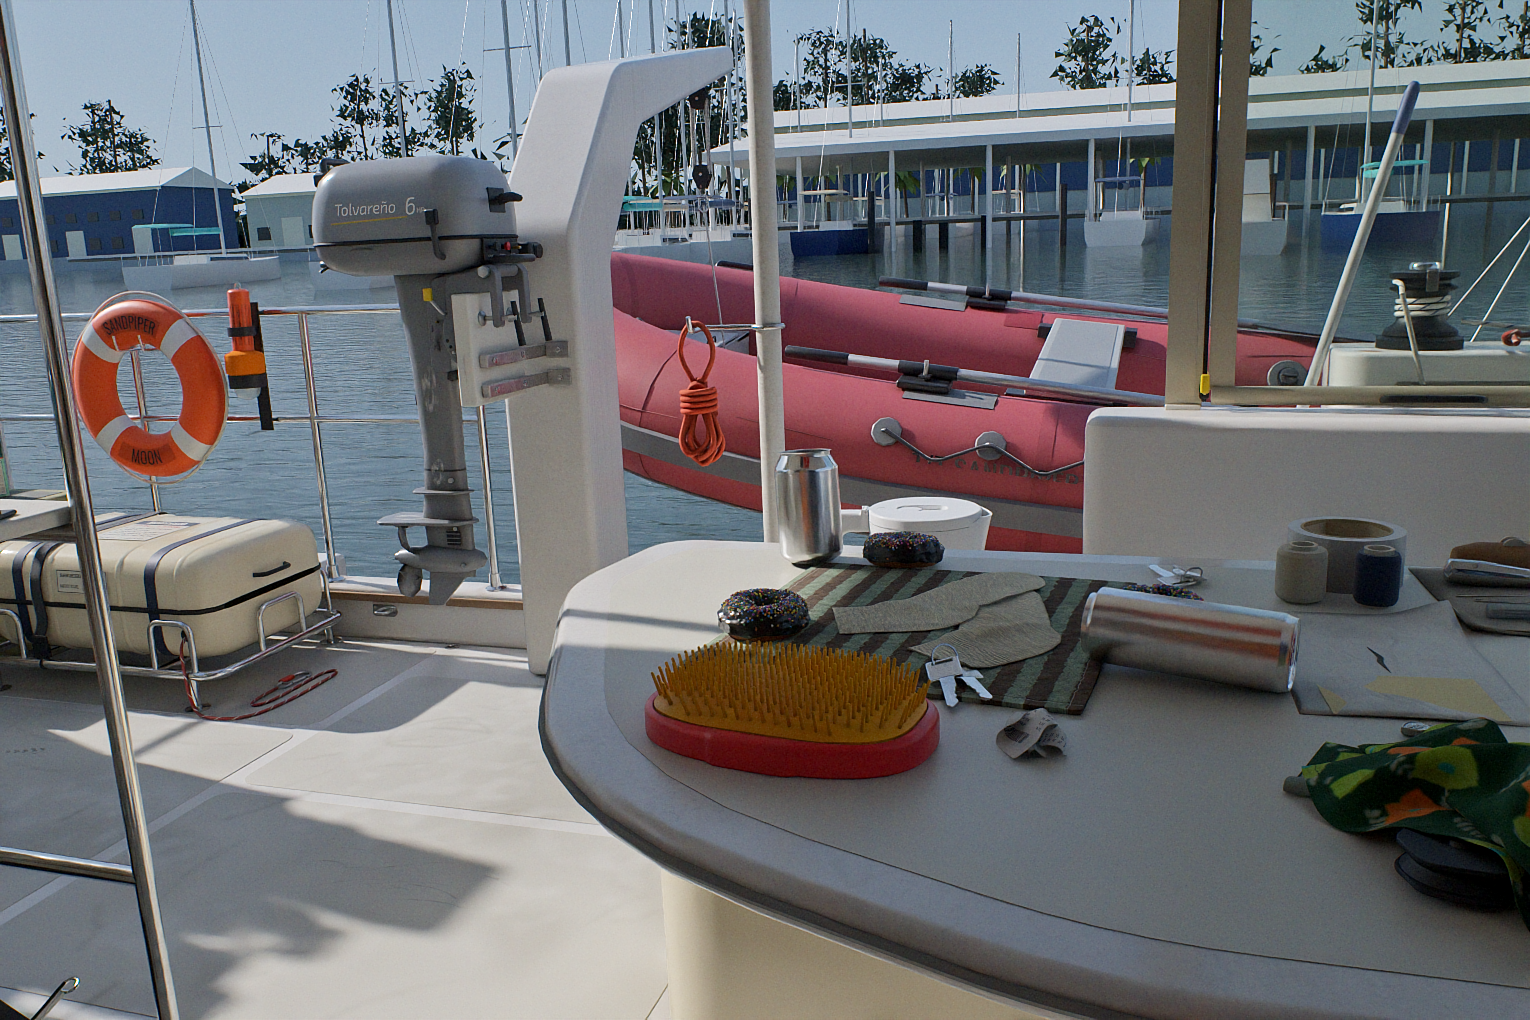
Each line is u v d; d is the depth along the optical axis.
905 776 0.751
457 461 2.765
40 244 1.335
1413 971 0.534
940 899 0.610
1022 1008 0.560
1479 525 1.529
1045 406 3.091
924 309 4.249
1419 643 0.946
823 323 4.258
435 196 2.501
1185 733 0.798
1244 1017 0.516
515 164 2.919
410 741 2.694
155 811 2.392
